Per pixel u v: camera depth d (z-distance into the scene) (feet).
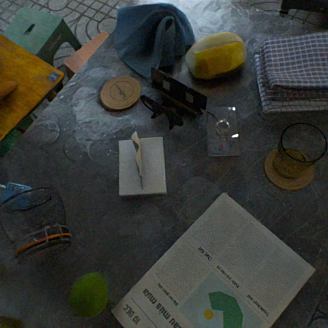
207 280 1.802
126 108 2.327
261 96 2.208
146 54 2.518
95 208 2.066
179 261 1.860
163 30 2.353
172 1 2.744
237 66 2.264
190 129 2.224
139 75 2.462
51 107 2.430
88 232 2.007
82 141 2.279
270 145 2.110
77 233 2.012
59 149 2.273
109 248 1.953
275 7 5.817
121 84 2.414
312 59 2.080
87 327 1.789
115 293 1.845
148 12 2.666
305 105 2.117
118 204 2.060
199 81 2.378
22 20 5.058
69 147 2.271
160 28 2.366
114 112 2.349
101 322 1.791
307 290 1.744
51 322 1.819
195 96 2.110
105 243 1.968
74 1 6.462
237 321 1.704
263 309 1.714
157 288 1.814
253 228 1.890
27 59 3.728
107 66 2.532
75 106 2.409
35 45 4.804
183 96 2.202
